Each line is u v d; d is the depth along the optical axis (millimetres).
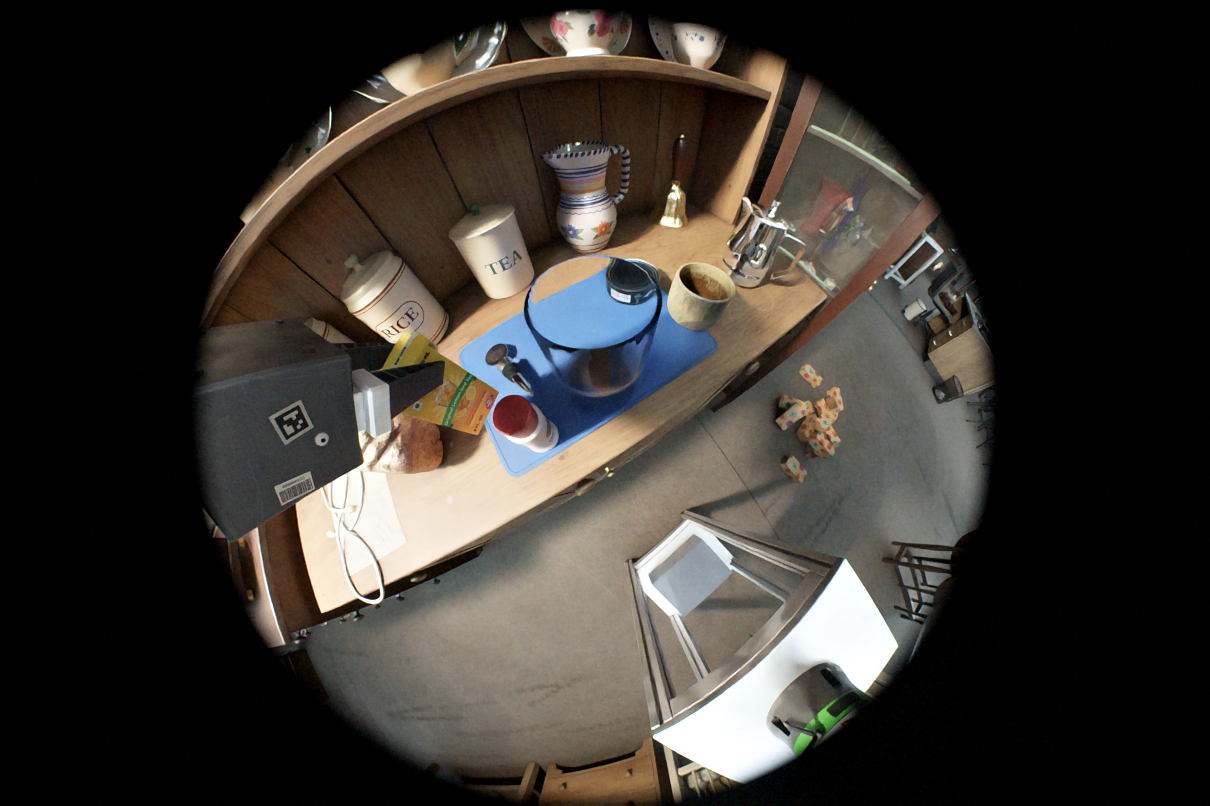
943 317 999
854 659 121
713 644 763
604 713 654
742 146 244
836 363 1194
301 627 145
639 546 984
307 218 118
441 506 258
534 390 298
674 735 132
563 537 1024
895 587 605
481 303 366
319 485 58
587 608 897
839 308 348
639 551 976
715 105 204
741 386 852
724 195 366
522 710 666
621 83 162
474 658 796
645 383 289
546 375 303
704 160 332
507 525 612
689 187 418
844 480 946
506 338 330
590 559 981
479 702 676
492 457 275
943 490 704
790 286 338
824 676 120
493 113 155
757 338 303
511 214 249
